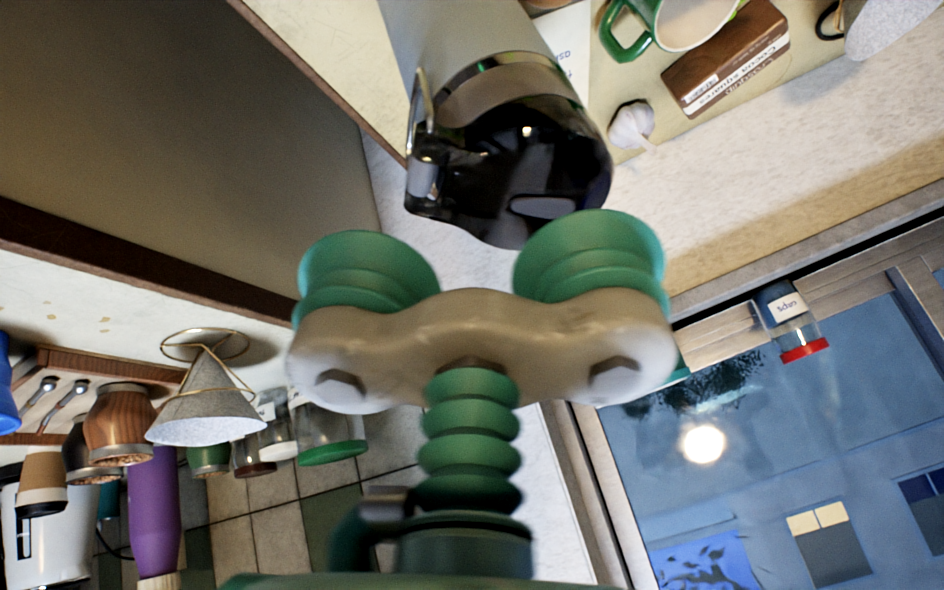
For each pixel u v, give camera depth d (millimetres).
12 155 235
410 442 620
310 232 541
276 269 451
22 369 314
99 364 353
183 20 450
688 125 528
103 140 303
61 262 240
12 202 218
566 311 64
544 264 77
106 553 968
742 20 364
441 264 678
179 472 877
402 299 78
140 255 291
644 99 463
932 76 410
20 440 454
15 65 252
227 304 355
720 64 380
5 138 233
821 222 442
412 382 69
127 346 362
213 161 418
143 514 609
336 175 674
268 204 480
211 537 780
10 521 549
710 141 524
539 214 177
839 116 453
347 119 815
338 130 753
